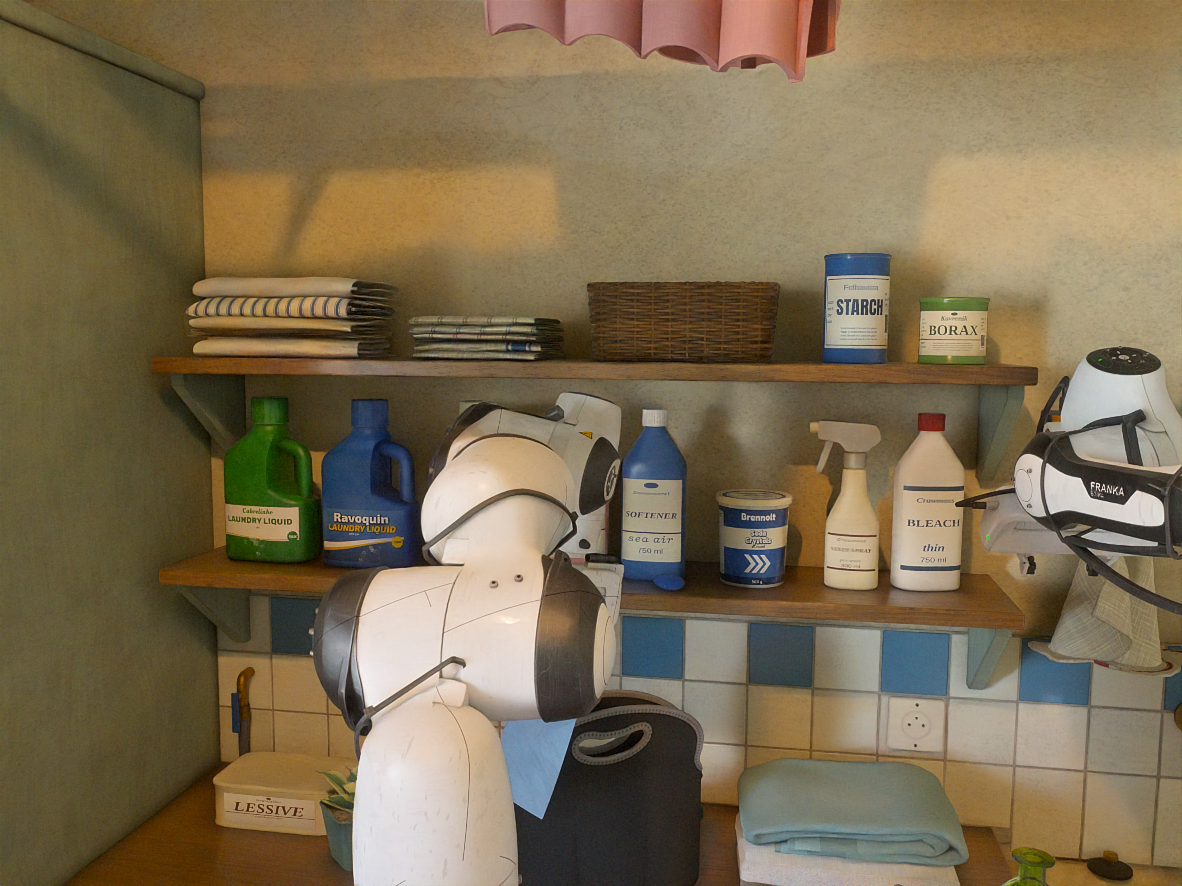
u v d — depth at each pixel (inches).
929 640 63.12
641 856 52.61
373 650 28.11
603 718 50.65
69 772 57.01
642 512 59.46
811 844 52.99
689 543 65.54
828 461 63.48
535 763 48.06
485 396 66.91
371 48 65.87
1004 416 55.40
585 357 65.49
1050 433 41.04
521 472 31.22
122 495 61.05
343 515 62.26
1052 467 39.85
